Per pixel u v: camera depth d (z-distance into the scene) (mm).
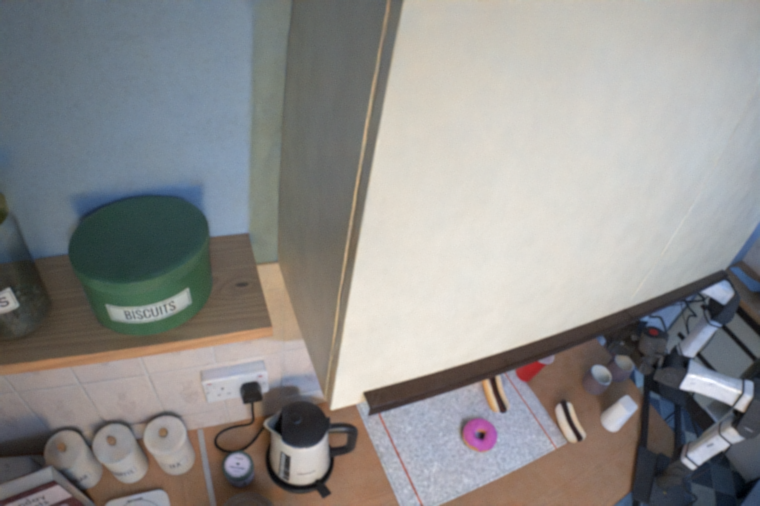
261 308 535
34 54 357
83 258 412
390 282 386
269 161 590
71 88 403
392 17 237
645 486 975
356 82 298
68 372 666
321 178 408
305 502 869
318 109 393
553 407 1202
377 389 513
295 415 799
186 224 495
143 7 386
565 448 1088
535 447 1077
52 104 403
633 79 338
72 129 434
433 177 323
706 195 582
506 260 442
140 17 392
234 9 433
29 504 543
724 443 797
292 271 600
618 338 1018
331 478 929
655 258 643
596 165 399
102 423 799
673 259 693
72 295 477
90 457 748
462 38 252
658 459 1040
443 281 419
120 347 438
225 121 523
